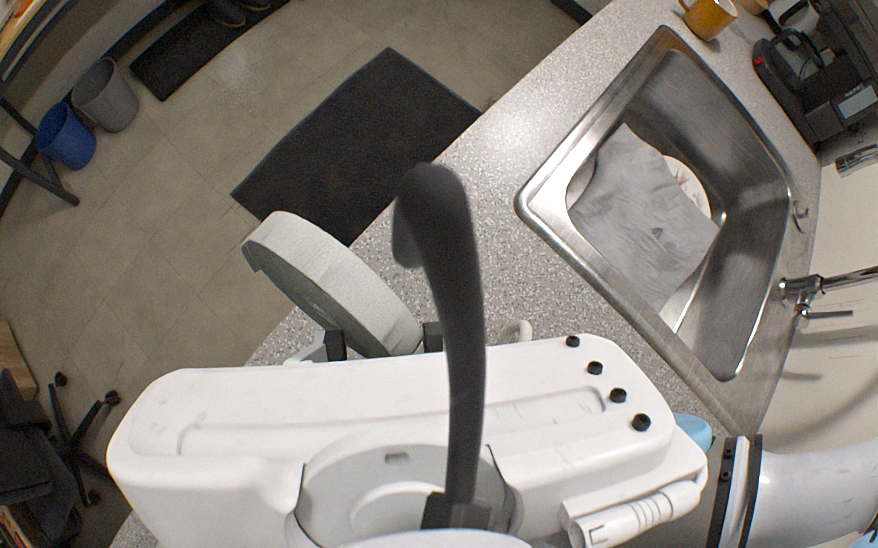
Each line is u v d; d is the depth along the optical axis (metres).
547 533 0.099
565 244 0.401
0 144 0.739
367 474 0.088
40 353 0.951
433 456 0.089
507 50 1.542
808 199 0.542
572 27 1.657
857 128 0.468
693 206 0.655
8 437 0.383
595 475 0.093
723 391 0.416
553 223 0.404
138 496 0.070
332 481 0.087
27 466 0.400
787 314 0.468
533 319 0.384
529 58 1.556
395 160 1.346
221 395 0.119
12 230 0.974
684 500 0.085
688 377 0.405
